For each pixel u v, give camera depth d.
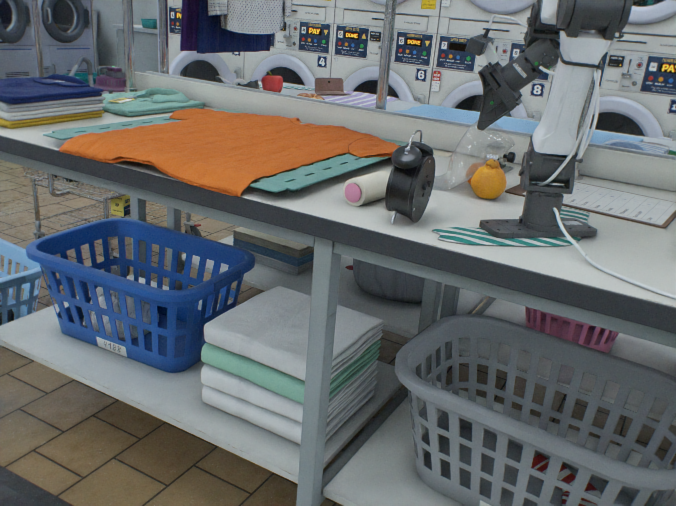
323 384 1.322
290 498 1.766
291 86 2.785
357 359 1.663
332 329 1.296
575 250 1.085
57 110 1.693
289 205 1.194
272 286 2.438
